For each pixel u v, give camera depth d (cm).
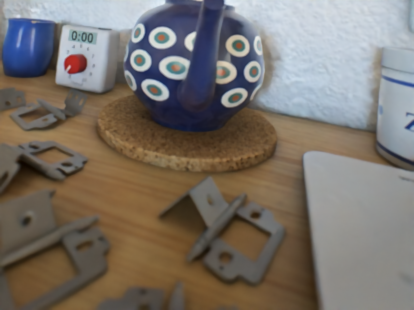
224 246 15.2
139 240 15.4
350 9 39.4
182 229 16.5
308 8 41.0
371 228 15.5
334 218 16.0
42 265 13.3
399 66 27.9
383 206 17.7
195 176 22.0
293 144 29.9
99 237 14.9
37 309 11.3
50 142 24.5
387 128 28.6
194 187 17.5
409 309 11.1
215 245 15.1
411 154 26.2
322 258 13.2
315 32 40.5
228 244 15.7
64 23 53.1
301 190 21.7
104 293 12.3
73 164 21.4
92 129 28.4
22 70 43.7
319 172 21.0
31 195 15.3
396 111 27.8
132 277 13.2
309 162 22.4
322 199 17.7
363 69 38.4
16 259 13.2
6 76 43.8
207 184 18.3
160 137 25.9
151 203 18.4
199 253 14.5
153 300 12.0
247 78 26.5
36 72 44.9
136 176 21.2
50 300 11.7
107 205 17.8
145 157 23.1
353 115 38.3
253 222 17.3
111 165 22.3
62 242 14.5
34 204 15.1
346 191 18.9
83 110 33.2
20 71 43.6
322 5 40.5
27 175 20.0
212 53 20.3
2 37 57.1
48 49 46.0
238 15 29.6
